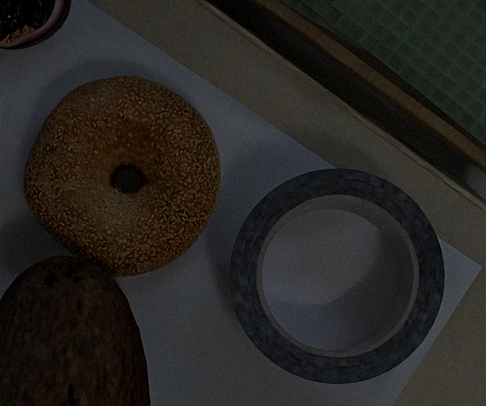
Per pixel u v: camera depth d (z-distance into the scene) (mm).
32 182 583
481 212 668
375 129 660
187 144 595
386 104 987
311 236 643
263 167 641
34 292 550
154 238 590
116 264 592
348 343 644
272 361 588
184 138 594
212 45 642
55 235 594
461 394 655
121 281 627
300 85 653
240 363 635
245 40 651
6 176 619
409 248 601
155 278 630
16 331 544
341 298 645
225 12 661
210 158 603
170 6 640
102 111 584
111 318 559
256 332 587
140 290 628
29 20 597
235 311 604
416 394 651
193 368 631
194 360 631
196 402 630
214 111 638
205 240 634
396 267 650
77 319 548
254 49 651
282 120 646
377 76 730
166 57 635
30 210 599
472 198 667
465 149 737
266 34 974
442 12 637
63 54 626
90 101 585
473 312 658
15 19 598
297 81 654
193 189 595
